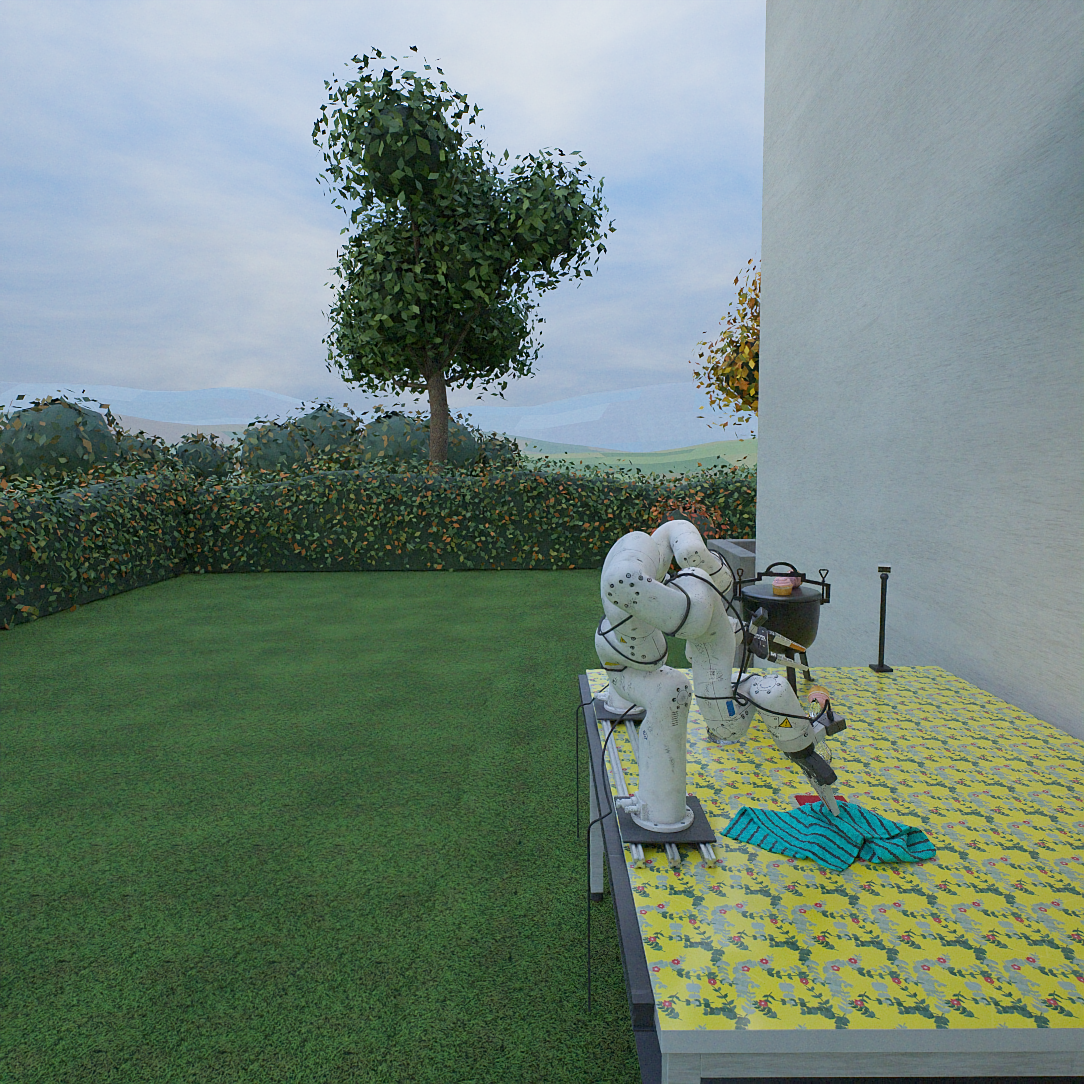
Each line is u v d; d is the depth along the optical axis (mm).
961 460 2493
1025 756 1756
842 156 3475
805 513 4039
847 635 3479
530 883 2687
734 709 1267
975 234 2396
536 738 4096
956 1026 927
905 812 1487
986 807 1504
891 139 2977
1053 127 2021
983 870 1275
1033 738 1867
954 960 1049
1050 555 2052
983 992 985
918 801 1534
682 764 1385
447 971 2228
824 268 3719
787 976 1021
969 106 2423
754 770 1697
